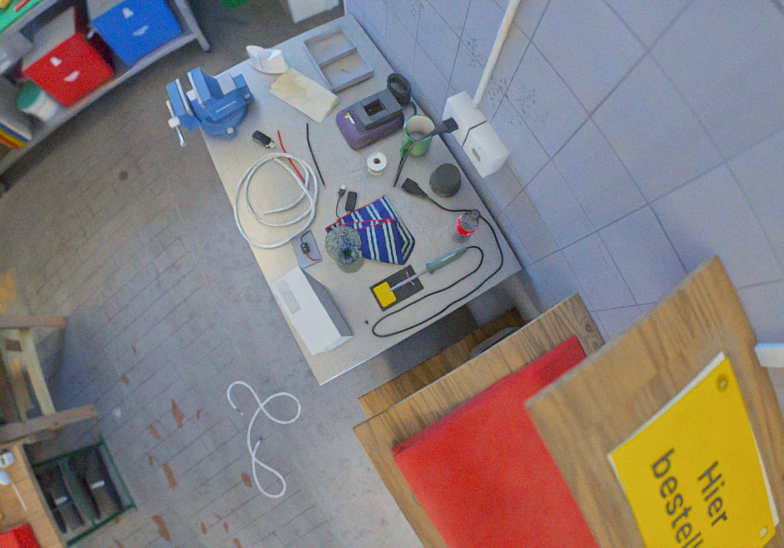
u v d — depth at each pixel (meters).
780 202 0.276
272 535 1.578
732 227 0.350
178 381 1.721
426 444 0.668
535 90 0.582
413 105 1.050
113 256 1.841
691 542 0.313
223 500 1.608
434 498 0.636
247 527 1.584
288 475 1.643
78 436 1.642
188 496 1.605
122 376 1.717
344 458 1.664
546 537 0.663
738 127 0.289
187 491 1.611
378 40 1.089
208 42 2.113
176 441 1.661
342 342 0.904
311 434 1.685
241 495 1.617
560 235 0.743
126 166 1.945
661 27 0.314
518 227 0.908
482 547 0.628
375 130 0.996
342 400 1.718
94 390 1.697
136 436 1.658
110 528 1.544
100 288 1.805
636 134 0.433
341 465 1.657
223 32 2.127
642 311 0.590
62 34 1.460
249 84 1.074
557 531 0.667
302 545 1.571
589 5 0.385
